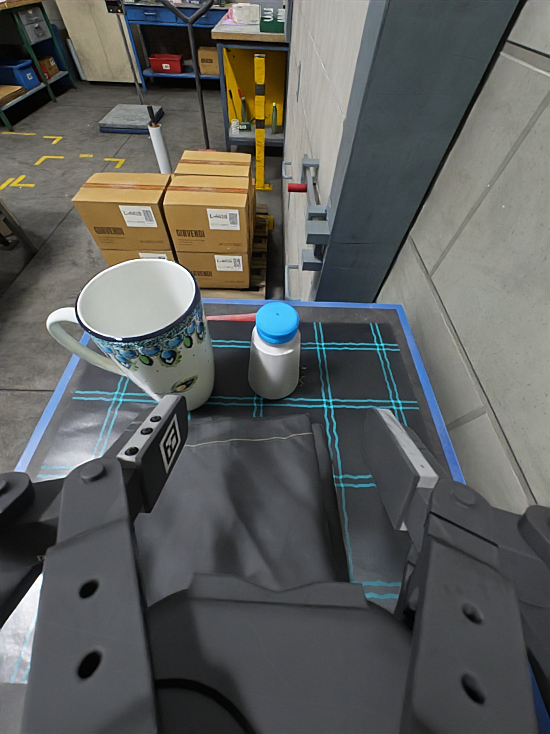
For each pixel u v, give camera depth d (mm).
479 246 288
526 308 234
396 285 473
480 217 288
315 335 357
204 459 253
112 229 1326
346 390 313
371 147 334
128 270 203
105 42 3907
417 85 287
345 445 277
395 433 88
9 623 198
